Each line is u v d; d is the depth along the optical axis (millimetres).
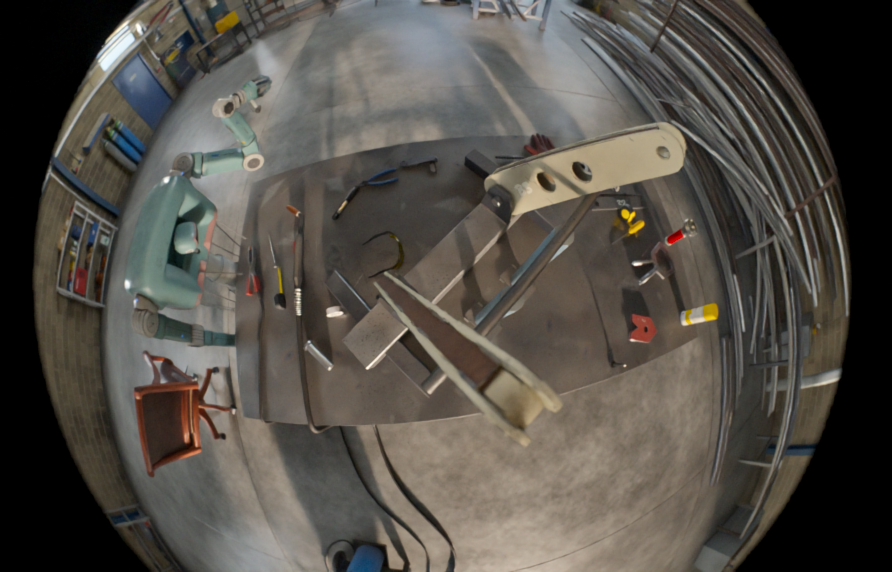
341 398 773
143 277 380
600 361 794
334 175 991
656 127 276
